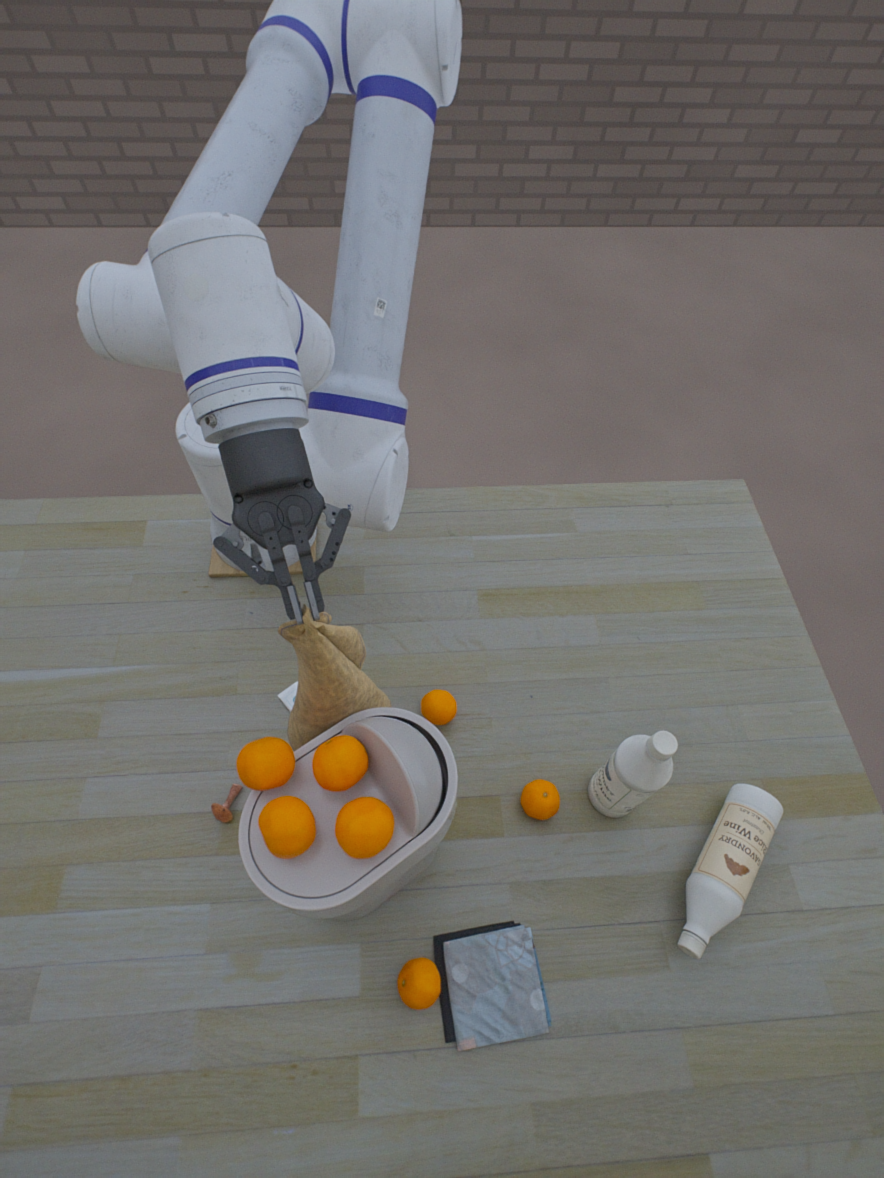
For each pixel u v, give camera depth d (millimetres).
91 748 988
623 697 1066
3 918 861
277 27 797
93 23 2395
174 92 2596
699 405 2538
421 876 908
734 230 3247
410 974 798
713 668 1101
